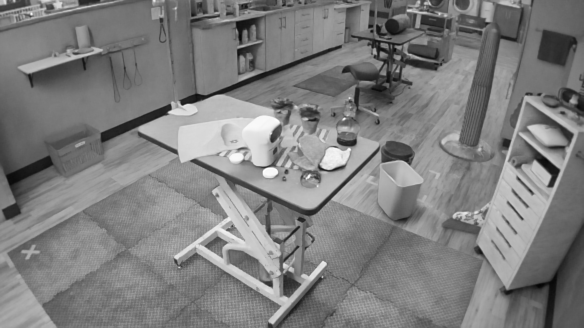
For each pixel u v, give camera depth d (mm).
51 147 2689
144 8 3275
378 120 3697
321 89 4579
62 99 2876
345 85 4730
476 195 2645
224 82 4301
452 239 2229
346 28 6961
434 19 9082
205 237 2120
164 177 2819
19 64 2475
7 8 6715
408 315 1728
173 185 2727
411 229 2328
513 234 1737
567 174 1394
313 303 1814
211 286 1900
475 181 2813
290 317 1736
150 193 2629
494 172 2930
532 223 1587
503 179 1840
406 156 2621
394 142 2791
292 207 1156
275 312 1763
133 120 3570
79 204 2490
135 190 2655
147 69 3532
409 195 2303
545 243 1603
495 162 3077
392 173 2539
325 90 4550
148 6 3303
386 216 2450
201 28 3734
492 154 3174
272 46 4838
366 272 1999
